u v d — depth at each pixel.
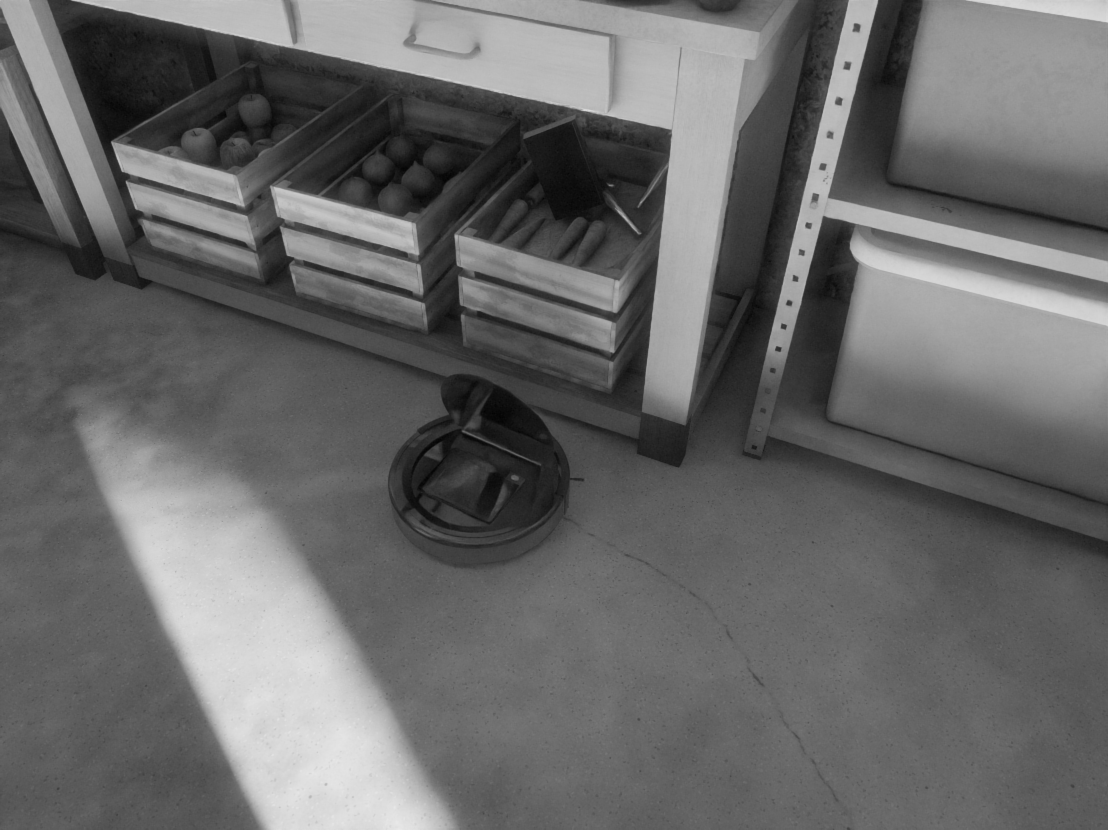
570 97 1.300
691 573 1.566
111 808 1.265
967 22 1.171
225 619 1.489
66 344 1.994
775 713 1.379
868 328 1.508
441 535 1.535
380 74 2.141
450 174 2.252
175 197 1.895
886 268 1.391
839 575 1.567
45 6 1.705
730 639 1.472
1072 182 1.258
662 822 1.259
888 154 1.451
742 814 1.268
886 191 1.367
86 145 1.880
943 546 1.615
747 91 1.256
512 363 1.782
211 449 1.768
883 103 1.585
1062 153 1.236
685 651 1.455
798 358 1.833
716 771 1.313
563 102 1.310
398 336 1.849
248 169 1.797
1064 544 1.621
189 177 1.834
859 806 1.278
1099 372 1.382
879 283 1.439
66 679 1.407
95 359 1.958
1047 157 1.248
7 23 1.737
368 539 1.612
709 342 1.836
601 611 1.508
